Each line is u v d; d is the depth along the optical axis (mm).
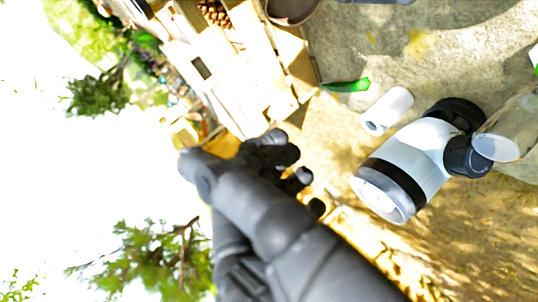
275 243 55
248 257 66
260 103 594
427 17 269
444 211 1872
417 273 3646
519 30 216
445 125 289
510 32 222
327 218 4549
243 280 61
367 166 295
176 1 323
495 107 281
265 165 112
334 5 360
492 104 282
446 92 317
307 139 3278
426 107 361
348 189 3435
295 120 3097
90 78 10622
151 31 3645
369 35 349
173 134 8499
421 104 364
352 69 431
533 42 214
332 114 2173
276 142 109
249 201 62
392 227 3103
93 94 10896
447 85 309
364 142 2086
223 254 72
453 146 257
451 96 316
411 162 272
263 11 393
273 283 53
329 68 483
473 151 247
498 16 221
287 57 457
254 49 414
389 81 382
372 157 304
